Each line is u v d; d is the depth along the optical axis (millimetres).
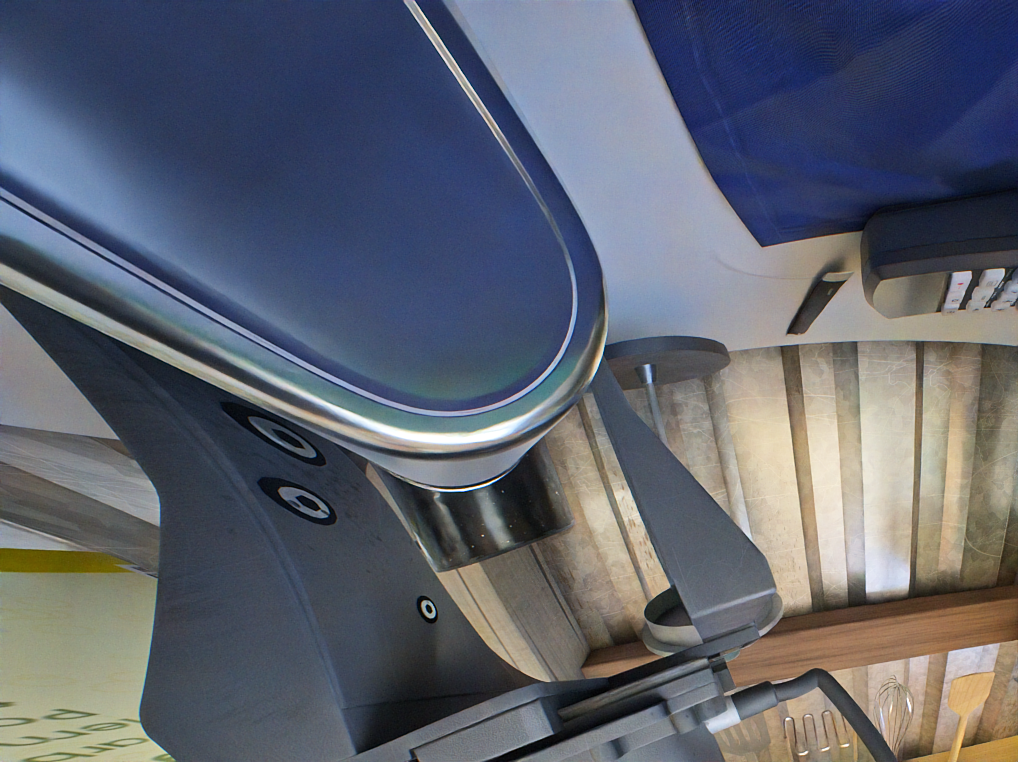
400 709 60
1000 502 374
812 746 564
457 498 123
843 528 388
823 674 127
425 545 130
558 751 61
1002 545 407
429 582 77
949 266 73
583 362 52
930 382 311
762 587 74
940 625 408
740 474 315
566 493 305
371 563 58
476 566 234
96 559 133
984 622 417
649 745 89
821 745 567
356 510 56
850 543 393
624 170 54
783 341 216
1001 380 297
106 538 235
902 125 51
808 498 354
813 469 345
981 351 280
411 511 119
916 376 290
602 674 366
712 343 132
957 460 353
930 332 214
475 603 250
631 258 83
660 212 66
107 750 127
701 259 93
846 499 364
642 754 87
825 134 51
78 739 124
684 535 69
